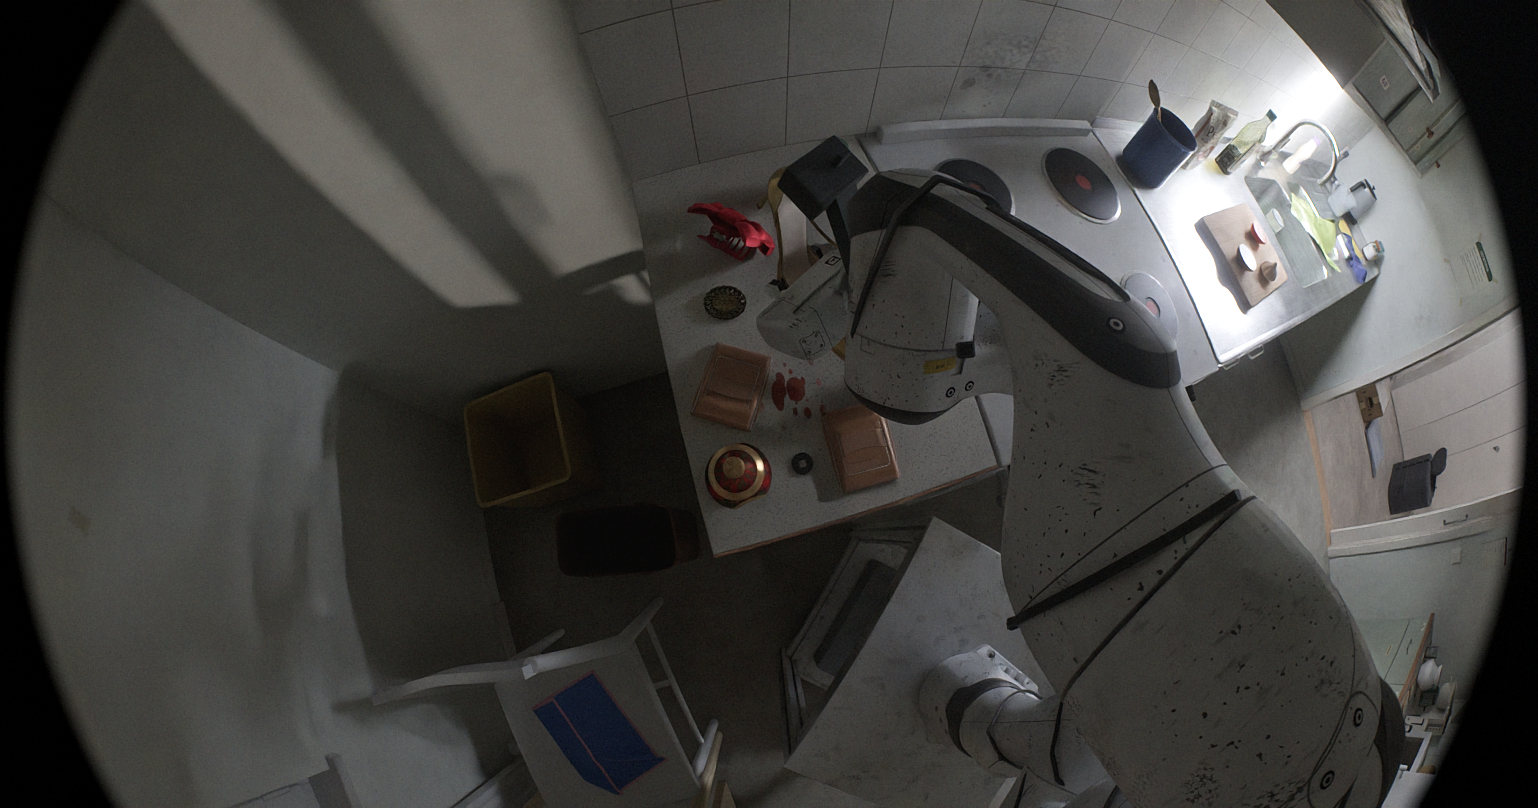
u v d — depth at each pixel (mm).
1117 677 98
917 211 243
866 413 597
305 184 407
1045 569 140
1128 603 104
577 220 764
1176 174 750
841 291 469
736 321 644
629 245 885
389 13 275
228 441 478
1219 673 70
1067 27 504
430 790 677
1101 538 121
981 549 696
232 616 384
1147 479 116
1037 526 148
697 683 1325
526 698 901
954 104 689
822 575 1410
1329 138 481
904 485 586
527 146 567
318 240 510
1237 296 667
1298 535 1333
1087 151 746
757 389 609
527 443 1517
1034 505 152
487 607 1290
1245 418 1505
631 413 1544
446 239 669
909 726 625
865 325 311
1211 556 89
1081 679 113
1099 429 133
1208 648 76
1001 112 718
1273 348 1602
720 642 1359
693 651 1352
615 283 996
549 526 1450
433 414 1290
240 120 246
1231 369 1569
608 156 647
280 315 593
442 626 1029
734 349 623
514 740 1056
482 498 1163
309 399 744
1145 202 718
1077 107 707
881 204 264
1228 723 60
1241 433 1488
